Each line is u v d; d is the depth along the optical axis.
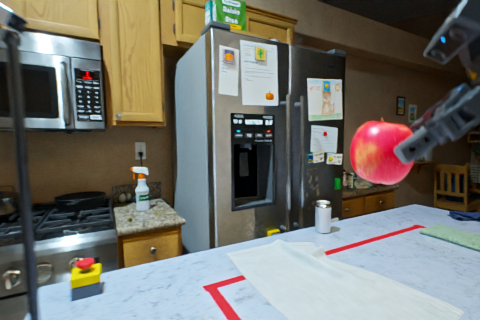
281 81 1.339
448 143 3.960
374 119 3.043
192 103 1.407
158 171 1.874
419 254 0.896
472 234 1.030
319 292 0.674
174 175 1.848
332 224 1.231
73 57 1.283
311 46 2.497
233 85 1.206
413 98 3.411
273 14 1.887
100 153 1.686
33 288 0.505
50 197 1.572
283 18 1.940
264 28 1.860
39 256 1.007
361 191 2.014
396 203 3.385
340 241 1.021
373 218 1.317
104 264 1.141
